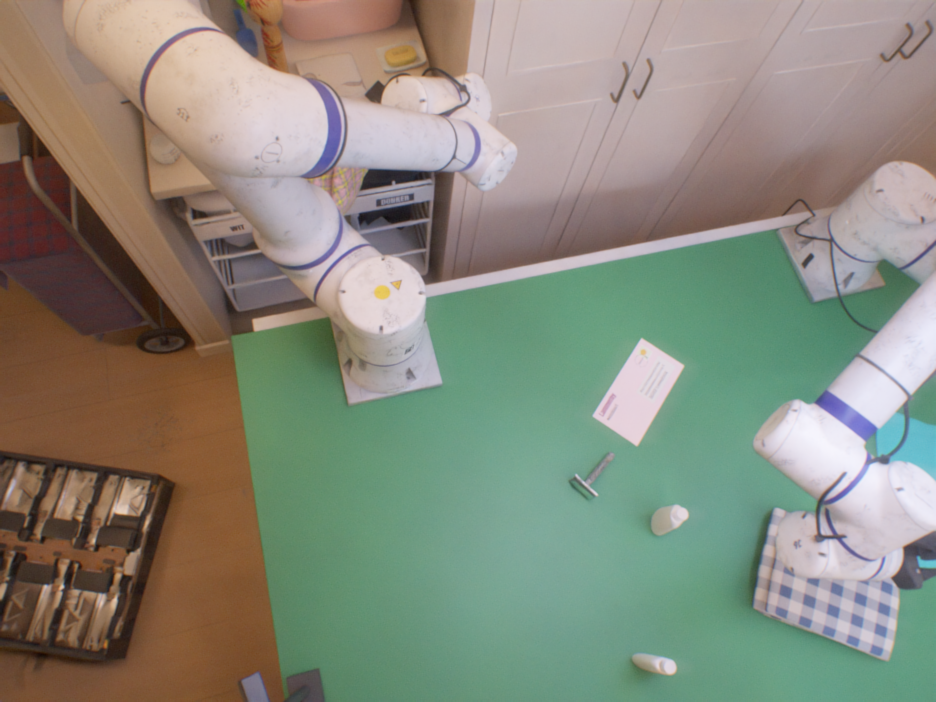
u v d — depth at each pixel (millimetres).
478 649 1245
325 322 1474
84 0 654
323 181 1524
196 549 2009
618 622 1284
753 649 1285
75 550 1852
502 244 2094
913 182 1382
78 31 669
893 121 2020
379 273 1194
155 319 2281
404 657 1229
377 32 1704
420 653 1234
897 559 1007
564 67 1415
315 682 1190
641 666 1223
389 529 1315
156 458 2103
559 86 1472
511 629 1263
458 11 1354
